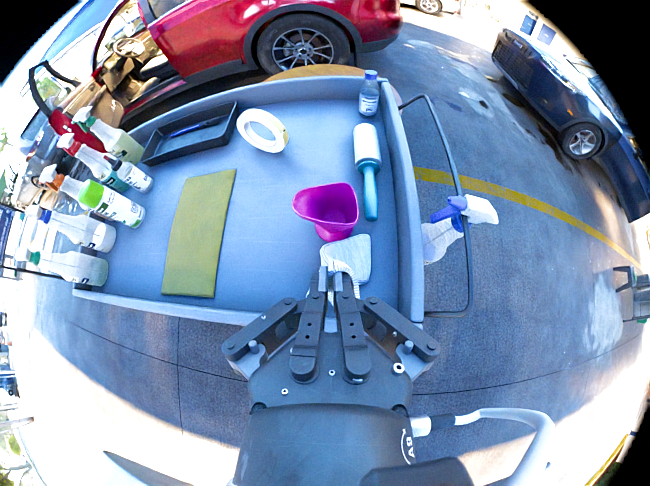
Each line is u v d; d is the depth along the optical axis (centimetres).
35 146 103.0
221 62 103.5
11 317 262.1
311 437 5.3
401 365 9.3
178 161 47.5
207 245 41.3
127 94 126.9
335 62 105.6
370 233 37.3
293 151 41.9
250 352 12.0
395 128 32.1
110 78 85.7
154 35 53.7
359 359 9.3
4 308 335.2
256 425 6.5
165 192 46.5
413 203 29.8
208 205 42.6
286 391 9.1
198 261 41.2
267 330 12.6
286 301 14.0
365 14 57.1
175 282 41.4
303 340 10.9
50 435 157.4
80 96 57.0
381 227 37.1
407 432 6.0
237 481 5.1
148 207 47.0
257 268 39.6
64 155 179.5
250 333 12.2
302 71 79.5
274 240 39.8
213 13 51.7
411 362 10.3
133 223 44.5
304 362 9.5
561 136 71.5
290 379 9.7
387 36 76.7
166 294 41.9
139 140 51.9
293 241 39.2
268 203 41.0
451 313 25.5
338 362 10.3
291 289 38.1
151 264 44.1
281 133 34.5
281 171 41.6
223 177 42.9
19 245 65.0
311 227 39.0
